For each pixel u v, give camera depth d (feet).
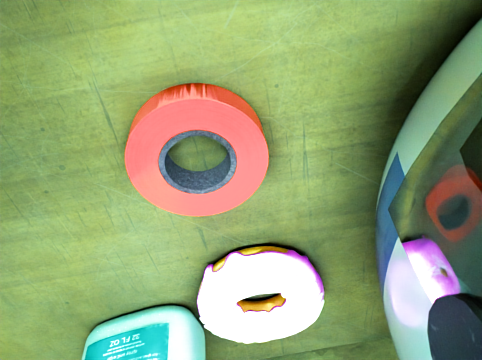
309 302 0.955
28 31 0.616
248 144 0.712
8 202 0.822
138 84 0.687
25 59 0.642
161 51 0.654
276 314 1.034
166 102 0.649
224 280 0.905
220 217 0.906
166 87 0.695
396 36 0.676
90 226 0.886
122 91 0.692
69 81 0.672
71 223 0.875
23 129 0.720
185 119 0.668
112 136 0.747
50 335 1.139
